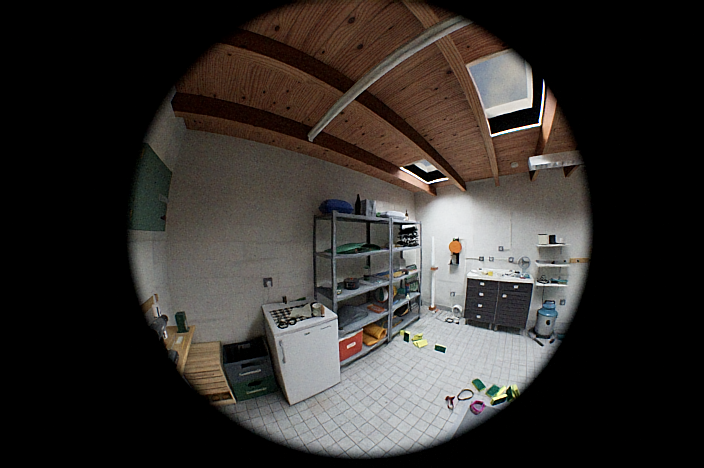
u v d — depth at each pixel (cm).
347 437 62.5
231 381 77.5
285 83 76.9
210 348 85.8
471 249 249.9
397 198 297.7
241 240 128.5
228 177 121.4
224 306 111.3
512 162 161.0
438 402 88.3
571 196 123.7
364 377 131.6
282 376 87.7
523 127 93.3
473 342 164.5
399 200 302.0
